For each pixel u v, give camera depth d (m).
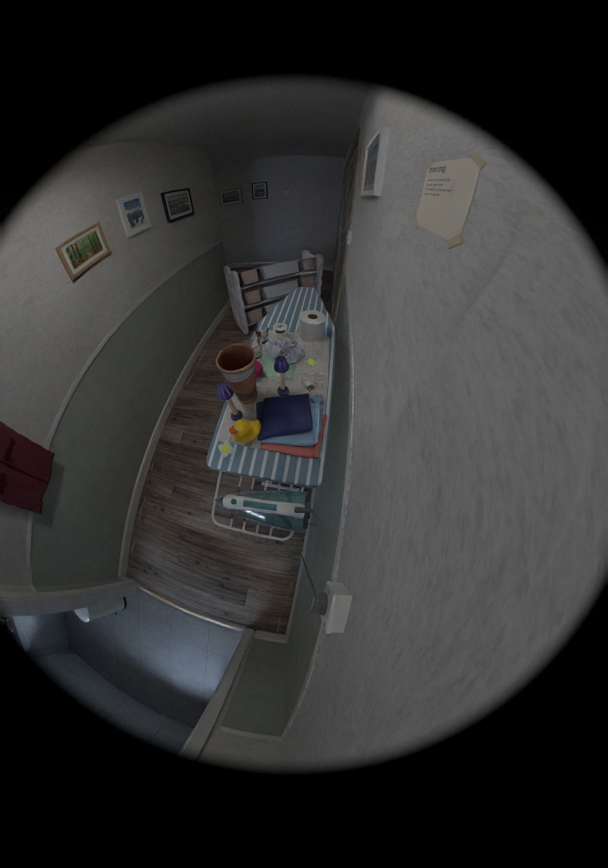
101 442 0.922
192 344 1.832
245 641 0.729
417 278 0.197
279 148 0.784
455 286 0.122
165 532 1.201
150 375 1.333
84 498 0.753
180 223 0.955
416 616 0.100
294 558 1.166
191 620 0.886
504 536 0.060
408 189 0.137
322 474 0.579
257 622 0.929
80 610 0.404
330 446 0.938
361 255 0.573
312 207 1.961
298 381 0.726
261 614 0.963
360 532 0.319
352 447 0.513
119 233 0.527
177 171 0.503
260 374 0.707
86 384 0.751
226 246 2.746
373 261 0.416
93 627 0.558
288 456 0.602
